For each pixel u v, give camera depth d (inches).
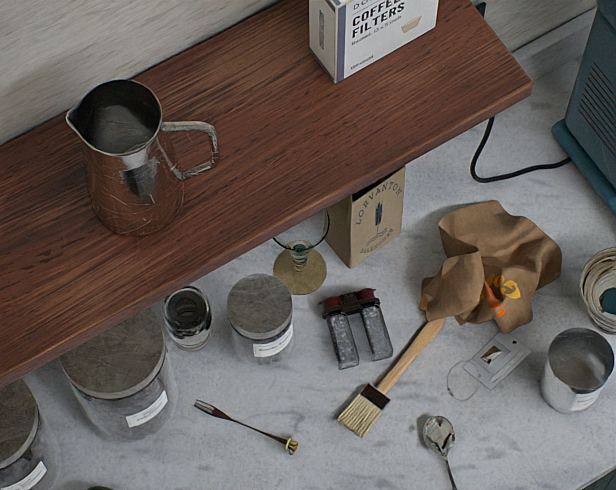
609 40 75.76
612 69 77.03
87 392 73.53
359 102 65.44
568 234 85.26
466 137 87.89
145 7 62.59
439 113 65.17
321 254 84.92
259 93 65.68
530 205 86.03
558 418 80.80
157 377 75.84
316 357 82.38
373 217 80.51
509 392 81.43
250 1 66.67
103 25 61.99
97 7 60.73
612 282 82.62
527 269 82.85
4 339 61.08
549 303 83.54
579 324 83.01
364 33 63.55
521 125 88.18
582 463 79.76
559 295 83.73
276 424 80.83
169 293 62.75
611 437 80.33
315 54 65.99
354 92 65.64
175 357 82.47
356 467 79.81
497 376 81.25
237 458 80.08
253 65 66.26
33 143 64.78
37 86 63.00
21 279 62.16
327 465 79.87
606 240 85.08
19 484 75.24
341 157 64.34
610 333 82.58
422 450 80.15
